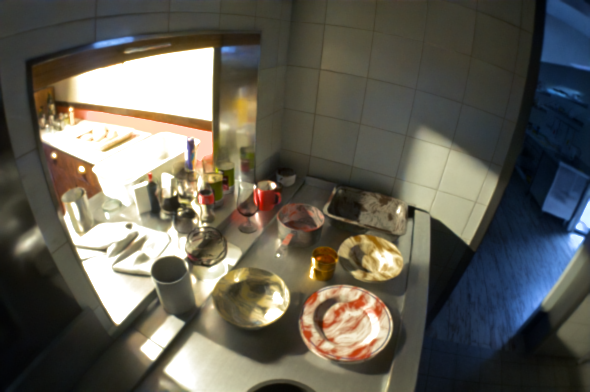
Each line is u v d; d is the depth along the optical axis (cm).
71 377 41.7
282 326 71.8
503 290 189.5
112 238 82.1
